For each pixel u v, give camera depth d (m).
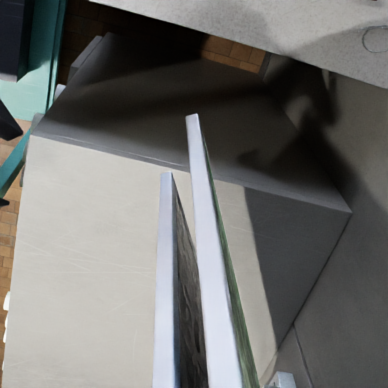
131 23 1.388
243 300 0.792
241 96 1.149
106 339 0.826
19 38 1.156
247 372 0.277
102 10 1.365
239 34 0.555
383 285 0.594
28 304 0.779
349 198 0.739
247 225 0.716
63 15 1.241
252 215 0.707
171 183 0.498
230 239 0.727
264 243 0.734
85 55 1.084
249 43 0.560
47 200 0.680
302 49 0.566
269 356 0.866
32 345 0.829
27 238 0.712
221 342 0.210
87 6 1.357
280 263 0.755
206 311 0.230
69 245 0.721
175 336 0.310
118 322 0.806
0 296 1.898
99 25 1.386
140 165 0.658
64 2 1.224
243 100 1.120
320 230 0.726
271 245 0.737
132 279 0.759
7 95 1.330
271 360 0.877
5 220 1.715
